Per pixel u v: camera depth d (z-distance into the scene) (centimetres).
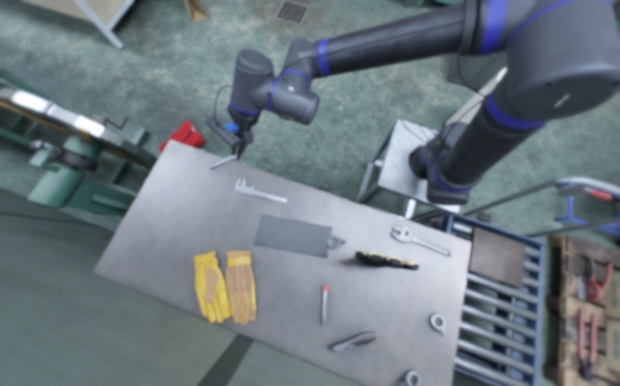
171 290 85.9
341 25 236.3
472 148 61.8
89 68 218.8
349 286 86.7
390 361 79.9
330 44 61.0
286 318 83.5
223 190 97.1
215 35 231.4
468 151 63.8
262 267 88.4
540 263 133.2
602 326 146.9
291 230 92.3
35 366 40.7
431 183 93.0
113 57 222.7
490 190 186.6
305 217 94.1
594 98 36.4
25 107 101.9
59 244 105.4
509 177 189.9
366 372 78.9
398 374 78.8
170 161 100.8
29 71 217.3
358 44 57.5
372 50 56.7
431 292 86.3
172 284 86.5
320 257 89.6
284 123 203.1
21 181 186.2
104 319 61.6
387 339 81.8
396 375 78.7
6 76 126.4
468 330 122.8
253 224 93.1
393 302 85.2
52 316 55.3
